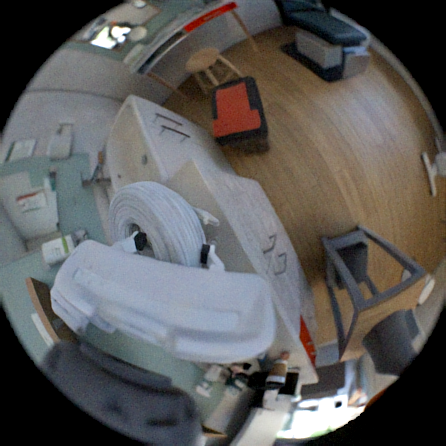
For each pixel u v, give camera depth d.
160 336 0.054
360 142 0.579
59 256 0.220
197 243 0.157
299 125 0.784
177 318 0.070
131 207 0.139
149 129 0.386
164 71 0.814
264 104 0.847
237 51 0.724
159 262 0.107
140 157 0.570
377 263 0.647
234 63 0.799
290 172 0.910
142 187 0.135
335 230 0.830
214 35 0.516
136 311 0.066
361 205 0.691
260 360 0.273
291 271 0.566
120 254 0.101
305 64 0.520
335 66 0.378
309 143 0.790
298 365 0.248
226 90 0.516
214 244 0.171
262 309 0.080
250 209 0.468
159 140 0.408
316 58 0.398
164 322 0.064
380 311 0.166
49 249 0.189
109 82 0.547
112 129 0.464
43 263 0.170
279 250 0.540
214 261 0.133
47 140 0.218
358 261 0.579
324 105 0.632
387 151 0.447
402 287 0.131
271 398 0.336
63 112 0.282
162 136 0.435
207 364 0.472
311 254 0.950
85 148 0.478
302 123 0.769
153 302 0.076
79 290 0.054
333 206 0.810
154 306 0.073
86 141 0.487
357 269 0.585
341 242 0.705
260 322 0.070
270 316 0.074
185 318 0.072
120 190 0.145
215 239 0.167
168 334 0.057
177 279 0.096
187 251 0.139
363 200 0.675
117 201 0.145
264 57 0.661
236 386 0.349
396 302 0.128
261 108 0.514
